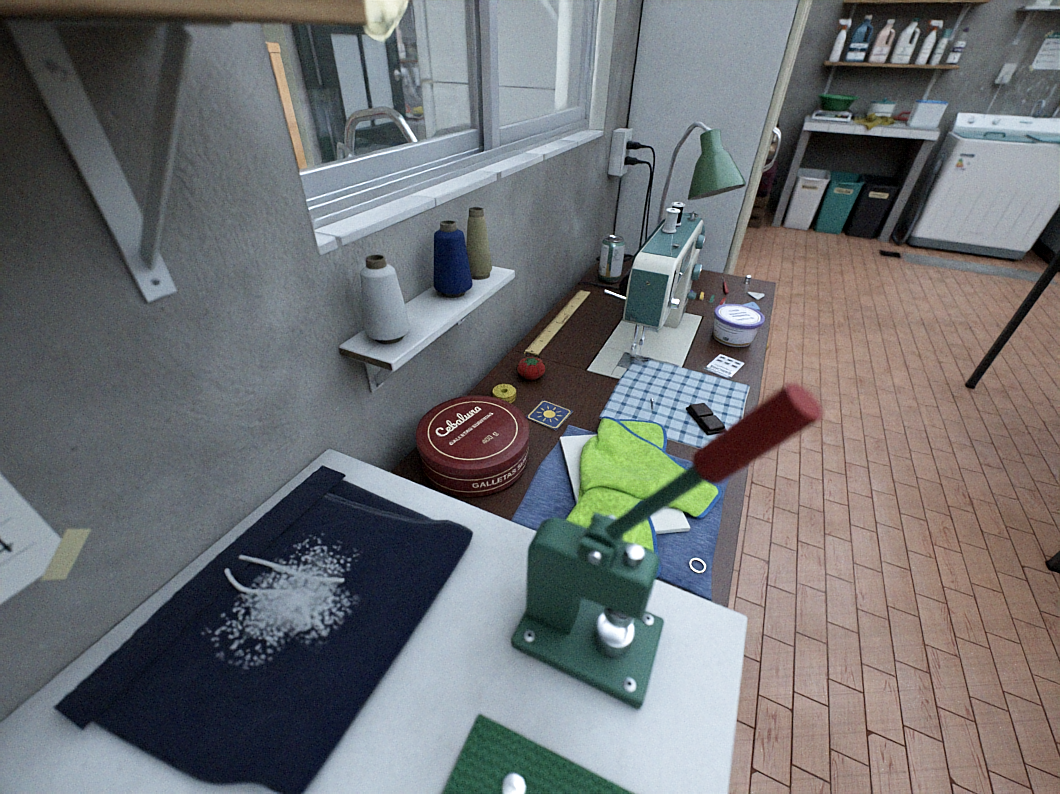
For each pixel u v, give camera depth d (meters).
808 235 4.150
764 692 1.212
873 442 1.989
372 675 0.408
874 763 1.097
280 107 0.468
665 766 0.375
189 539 0.508
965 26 3.525
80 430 0.390
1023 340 2.715
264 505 0.575
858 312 2.962
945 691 1.222
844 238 4.103
